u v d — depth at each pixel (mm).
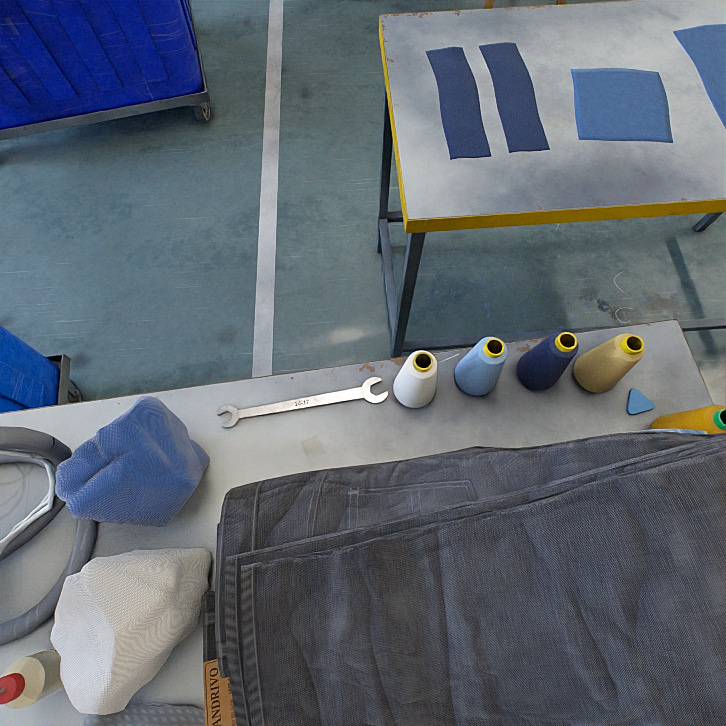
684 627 337
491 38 889
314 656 420
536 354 587
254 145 1774
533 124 811
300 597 435
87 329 1507
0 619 548
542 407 635
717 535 351
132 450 476
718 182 767
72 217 1661
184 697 520
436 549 432
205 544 576
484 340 558
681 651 335
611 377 588
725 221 1642
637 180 769
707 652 331
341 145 1772
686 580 344
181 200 1685
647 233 1626
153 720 499
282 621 426
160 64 1516
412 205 754
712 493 364
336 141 1779
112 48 1444
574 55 872
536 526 406
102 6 1333
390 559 434
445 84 845
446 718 407
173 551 538
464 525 433
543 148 792
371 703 406
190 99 1656
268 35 1985
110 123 1816
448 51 874
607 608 360
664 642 340
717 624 333
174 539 578
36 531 566
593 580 370
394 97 837
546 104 829
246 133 1795
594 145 795
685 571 346
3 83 1450
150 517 504
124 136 1792
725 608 334
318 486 493
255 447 618
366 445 618
